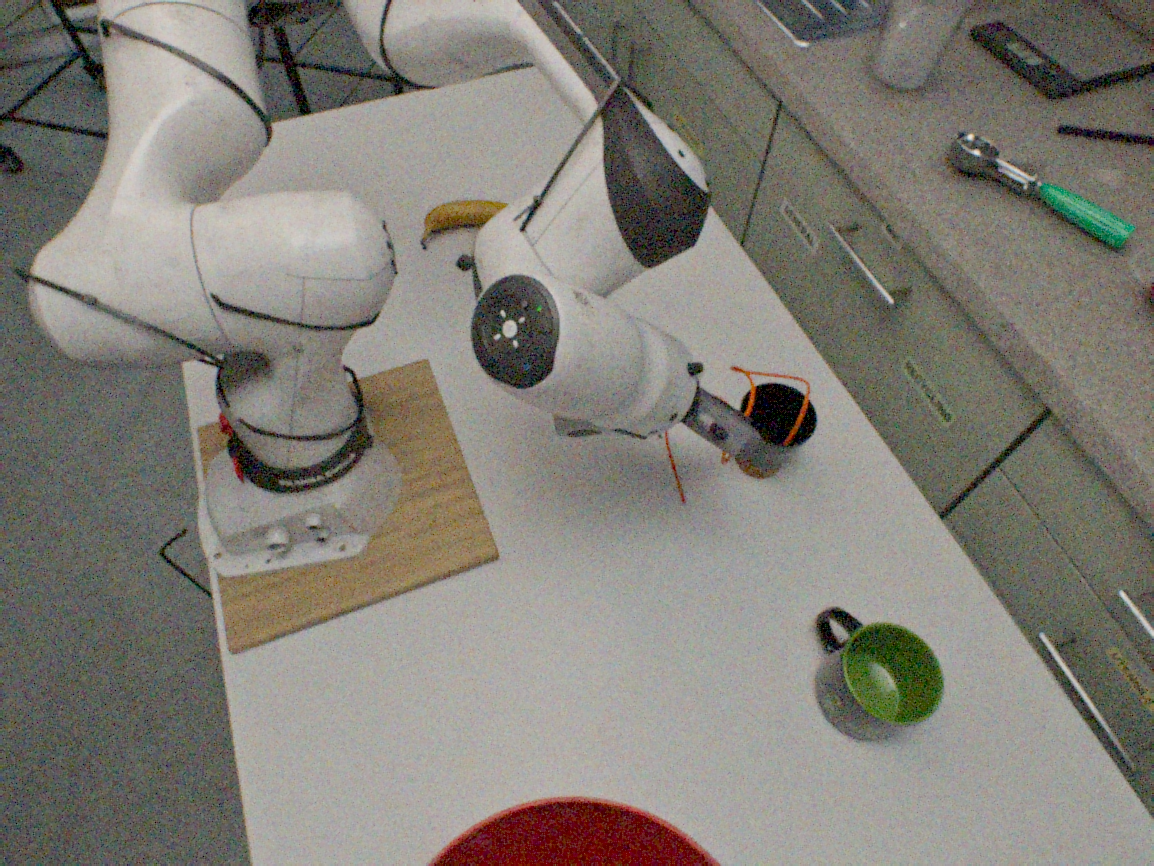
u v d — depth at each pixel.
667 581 0.774
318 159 1.150
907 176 0.883
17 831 1.257
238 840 1.259
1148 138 0.922
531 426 0.879
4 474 1.650
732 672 0.722
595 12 1.638
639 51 1.481
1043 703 0.708
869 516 0.819
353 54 2.612
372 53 0.555
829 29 1.063
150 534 1.575
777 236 1.192
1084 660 0.823
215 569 0.749
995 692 0.714
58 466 1.664
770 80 1.037
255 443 0.632
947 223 0.837
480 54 0.531
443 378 0.916
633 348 0.480
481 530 0.787
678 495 0.830
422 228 1.065
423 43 0.523
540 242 0.486
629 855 0.576
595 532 0.804
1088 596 0.792
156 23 0.500
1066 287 0.785
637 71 1.520
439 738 0.685
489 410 0.891
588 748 0.682
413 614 0.750
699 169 0.473
